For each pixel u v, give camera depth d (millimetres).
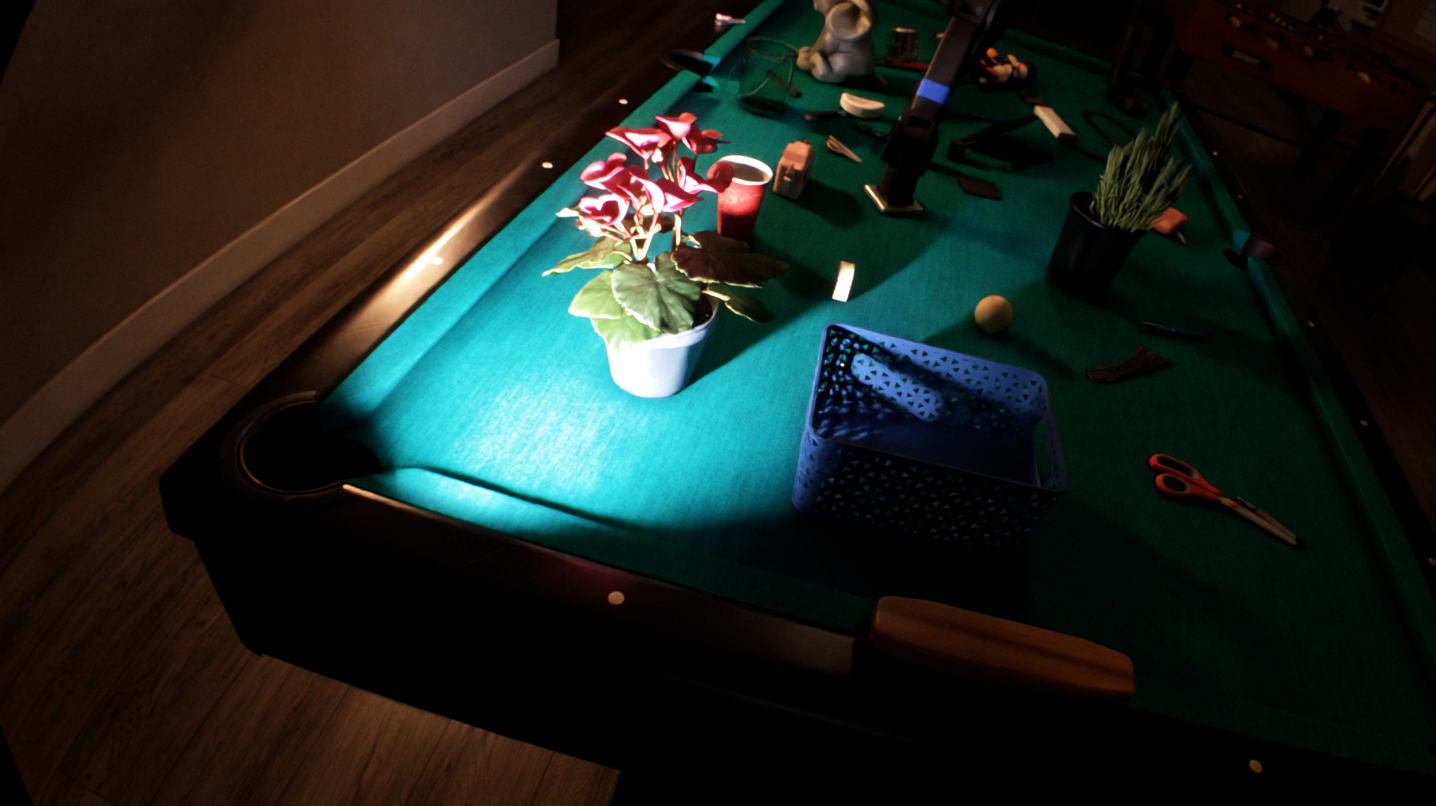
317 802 1108
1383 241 3541
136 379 1557
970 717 657
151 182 1491
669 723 687
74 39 1164
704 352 978
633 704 675
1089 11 6501
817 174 1439
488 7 2628
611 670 621
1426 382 3339
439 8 2347
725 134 1462
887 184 1391
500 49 2811
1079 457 1025
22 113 1095
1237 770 683
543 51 3127
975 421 983
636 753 777
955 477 777
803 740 674
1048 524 915
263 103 1754
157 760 1062
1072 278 1338
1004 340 1189
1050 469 991
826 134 1588
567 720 712
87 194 1329
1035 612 812
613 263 782
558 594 637
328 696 1231
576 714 702
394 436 754
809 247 1237
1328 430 1212
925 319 1173
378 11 2064
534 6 2949
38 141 1161
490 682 689
